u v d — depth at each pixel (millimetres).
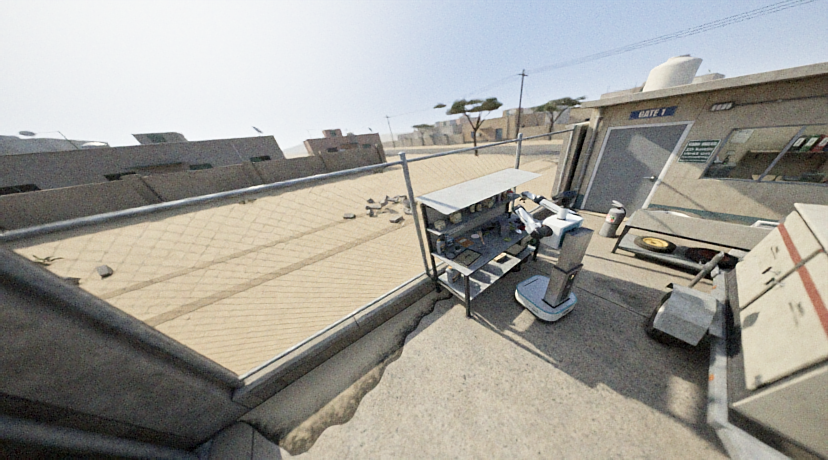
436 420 1422
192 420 1348
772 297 1173
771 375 924
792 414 890
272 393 1665
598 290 2328
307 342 1780
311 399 1622
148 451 1152
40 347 853
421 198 1813
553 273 1775
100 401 1032
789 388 861
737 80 2129
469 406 1474
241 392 1505
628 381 1511
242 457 1353
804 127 2258
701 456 1153
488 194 1859
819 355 791
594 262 2781
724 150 4041
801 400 850
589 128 3688
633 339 1786
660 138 3100
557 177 4379
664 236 3169
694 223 2161
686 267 2374
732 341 1308
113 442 1043
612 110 3350
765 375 951
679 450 1182
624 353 1689
